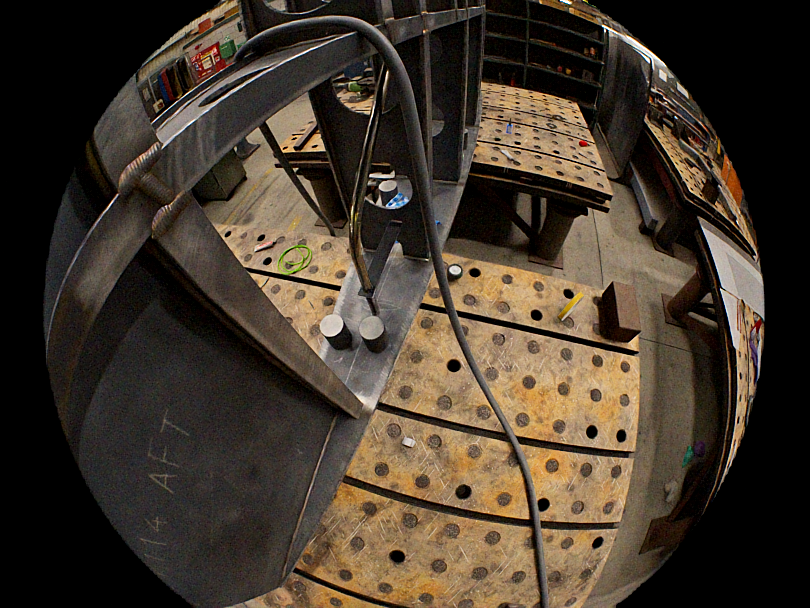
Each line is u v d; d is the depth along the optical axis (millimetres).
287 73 222
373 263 924
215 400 384
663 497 1136
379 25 303
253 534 494
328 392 583
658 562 779
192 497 326
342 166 846
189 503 316
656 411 1452
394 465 827
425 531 720
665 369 1574
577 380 890
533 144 1567
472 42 1146
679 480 1152
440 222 1217
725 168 1942
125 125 99
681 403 1427
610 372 885
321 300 1131
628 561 959
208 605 255
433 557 676
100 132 73
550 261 2077
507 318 1026
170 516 268
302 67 235
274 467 575
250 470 486
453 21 543
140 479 227
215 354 375
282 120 3855
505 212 1947
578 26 1709
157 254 246
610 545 586
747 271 963
